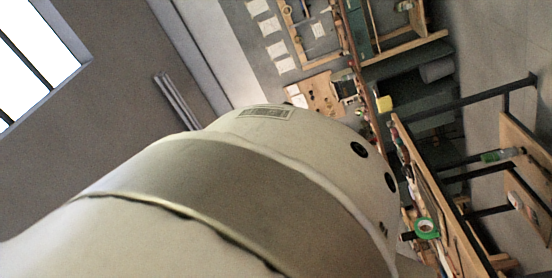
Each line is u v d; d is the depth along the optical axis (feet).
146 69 9.856
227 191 0.167
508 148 6.988
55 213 0.173
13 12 6.644
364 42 10.402
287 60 12.418
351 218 0.192
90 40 7.888
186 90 11.986
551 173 5.930
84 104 7.040
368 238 0.193
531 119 7.174
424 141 14.530
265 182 0.179
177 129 10.453
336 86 12.221
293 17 11.463
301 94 13.123
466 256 4.572
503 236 11.398
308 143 0.297
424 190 5.883
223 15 11.479
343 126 0.348
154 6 11.355
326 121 0.342
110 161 7.224
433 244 7.440
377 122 11.597
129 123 8.272
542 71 6.242
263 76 12.841
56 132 6.148
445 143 13.916
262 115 0.333
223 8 11.340
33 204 5.298
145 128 8.846
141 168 0.191
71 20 7.492
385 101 10.798
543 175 6.114
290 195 0.177
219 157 0.192
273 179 0.183
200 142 0.209
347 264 0.167
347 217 0.190
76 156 6.404
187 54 12.373
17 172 5.221
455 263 5.626
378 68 11.103
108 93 7.886
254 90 13.217
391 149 14.845
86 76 7.369
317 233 0.167
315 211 0.178
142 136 8.607
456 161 7.973
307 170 0.200
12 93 6.124
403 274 0.282
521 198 7.492
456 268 5.695
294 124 0.320
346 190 0.265
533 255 9.466
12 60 6.354
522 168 6.958
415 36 11.754
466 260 4.661
